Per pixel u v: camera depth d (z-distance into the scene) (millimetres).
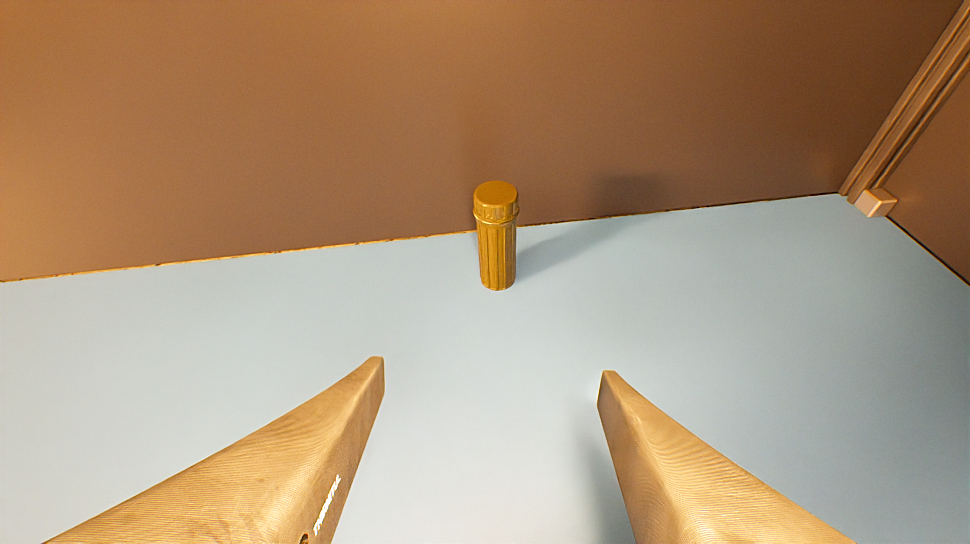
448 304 329
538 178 356
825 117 351
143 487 243
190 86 272
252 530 63
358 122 303
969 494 230
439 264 359
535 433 259
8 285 355
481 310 325
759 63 311
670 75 309
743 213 395
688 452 88
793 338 301
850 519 224
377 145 317
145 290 347
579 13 272
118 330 320
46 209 318
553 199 374
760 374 282
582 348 299
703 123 340
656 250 365
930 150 347
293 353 302
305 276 354
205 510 66
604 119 326
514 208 285
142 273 361
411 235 381
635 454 94
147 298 341
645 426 96
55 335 318
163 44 254
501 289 336
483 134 322
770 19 290
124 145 292
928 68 324
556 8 268
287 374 291
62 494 242
